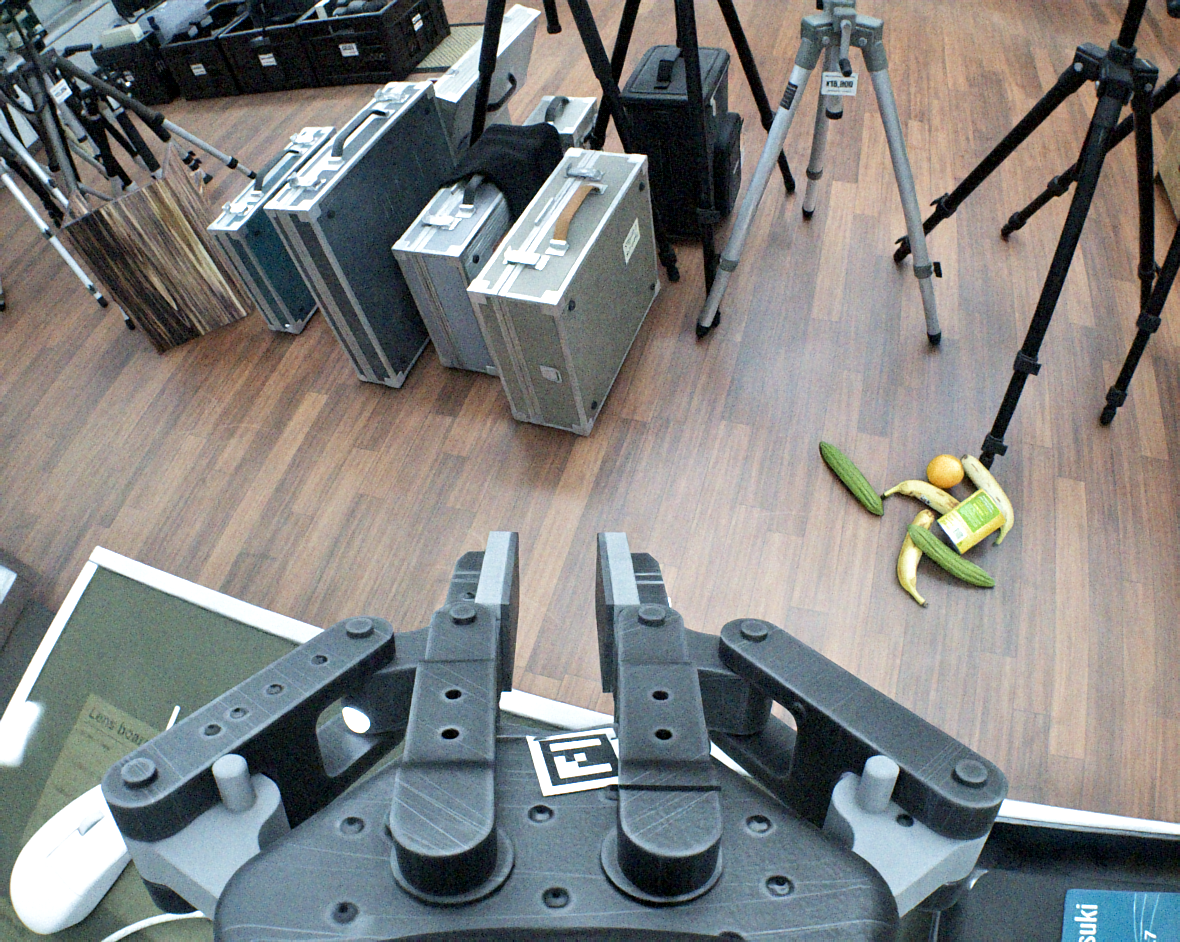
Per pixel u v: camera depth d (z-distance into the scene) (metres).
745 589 1.272
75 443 1.708
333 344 1.756
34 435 1.755
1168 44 2.276
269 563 1.423
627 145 1.490
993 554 1.239
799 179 1.899
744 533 1.333
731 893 0.078
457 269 1.350
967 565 1.195
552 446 1.495
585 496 1.419
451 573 1.362
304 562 1.414
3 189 2.797
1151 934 0.193
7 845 0.264
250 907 0.071
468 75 1.530
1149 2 2.520
